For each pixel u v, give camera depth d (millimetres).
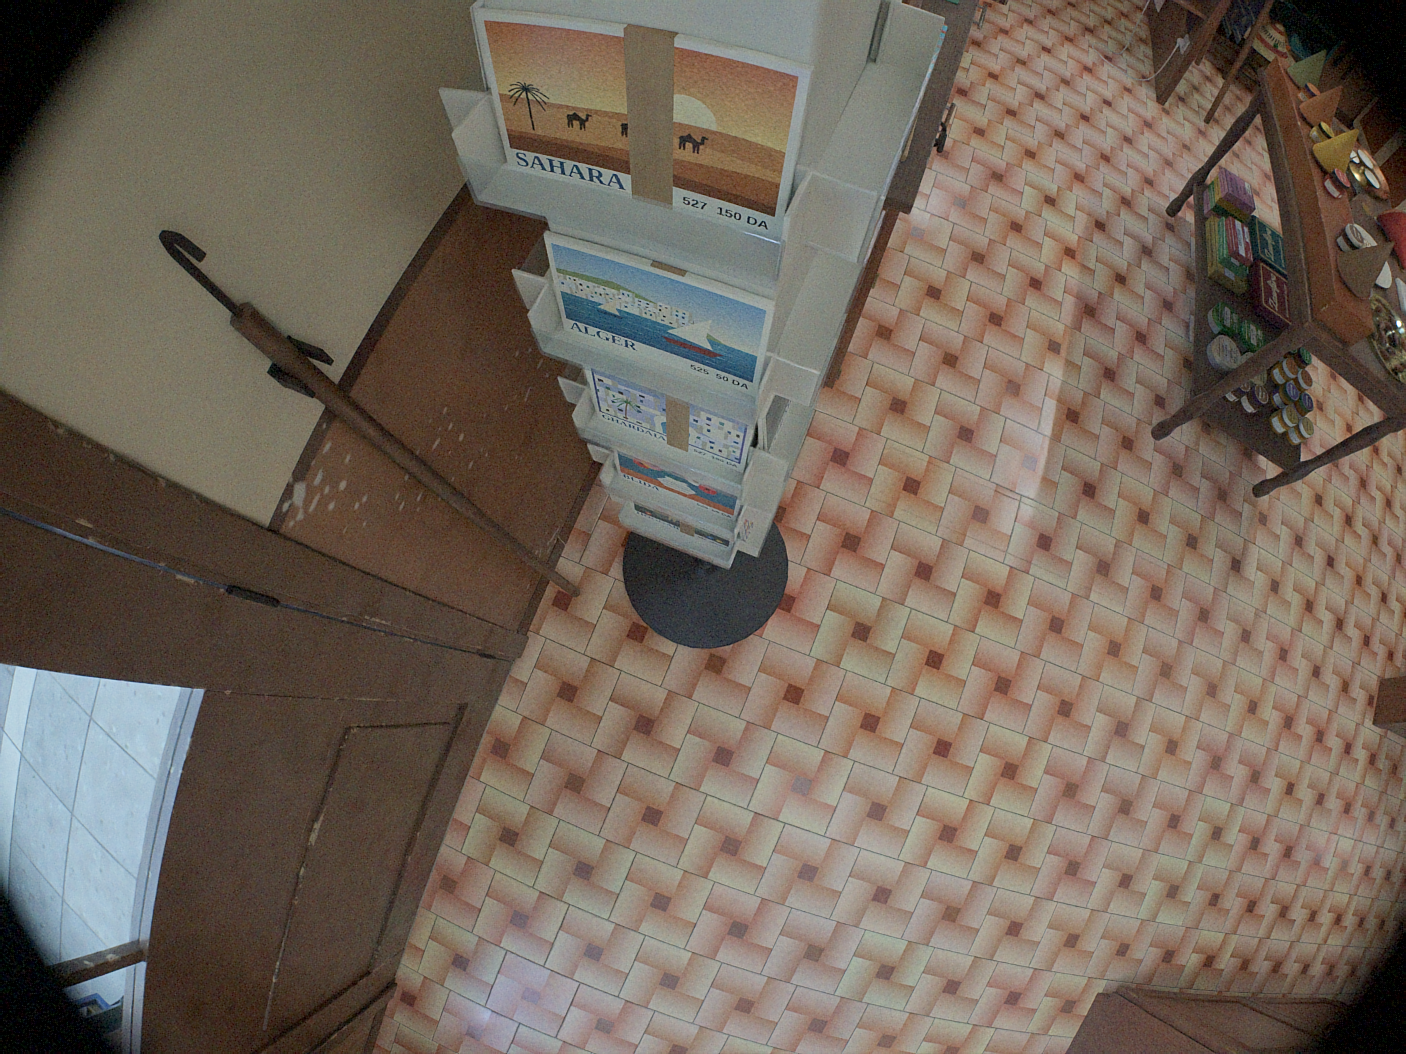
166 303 384
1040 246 2001
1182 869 1552
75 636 377
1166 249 2032
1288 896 1504
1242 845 1560
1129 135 2171
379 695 1000
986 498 1799
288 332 542
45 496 313
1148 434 1855
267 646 670
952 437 1837
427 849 1467
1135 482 1819
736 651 1701
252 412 535
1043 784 1624
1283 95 1204
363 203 562
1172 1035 1073
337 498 727
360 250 592
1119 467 1828
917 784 1628
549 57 252
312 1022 987
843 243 313
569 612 1717
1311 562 1770
